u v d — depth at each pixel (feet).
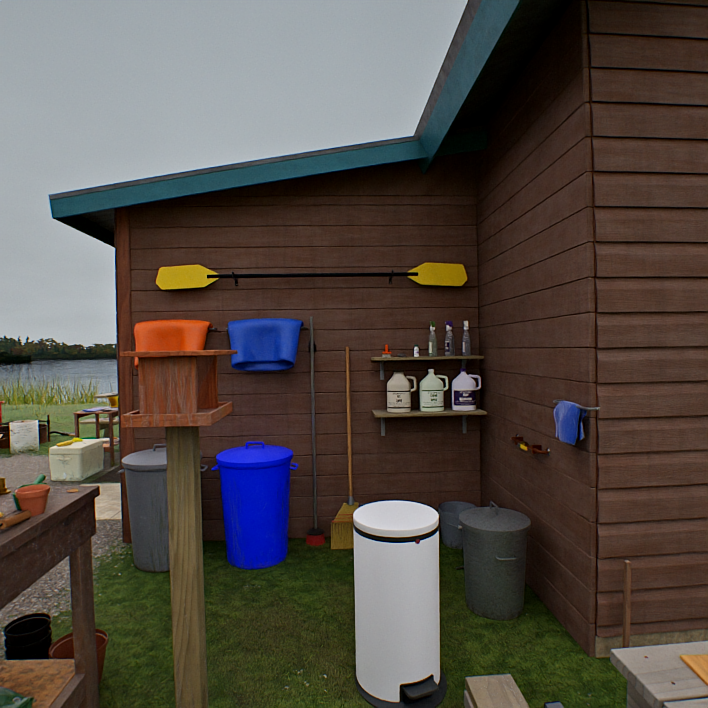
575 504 7.079
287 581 9.202
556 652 6.841
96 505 13.918
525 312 8.793
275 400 11.281
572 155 6.964
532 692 6.038
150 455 9.859
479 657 6.789
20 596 8.631
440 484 11.508
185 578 5.331
